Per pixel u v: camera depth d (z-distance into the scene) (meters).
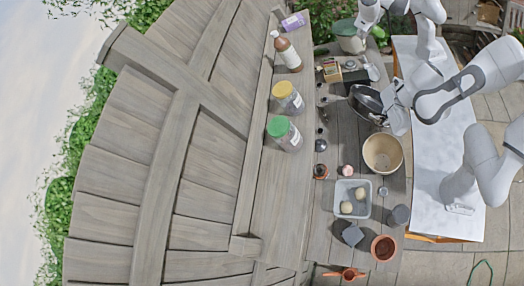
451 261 0.786
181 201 0.517
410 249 1.069
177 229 0.503
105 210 0.348
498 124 0.525
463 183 0.331
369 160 0.724
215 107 0.566
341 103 0.896
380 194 0.682
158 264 0.426
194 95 0.499
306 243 0.855
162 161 0.436
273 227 0.640
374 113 0.586
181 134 0.476
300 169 0.630
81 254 0.299
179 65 0.448
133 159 0.407
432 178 0.547
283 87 0.602
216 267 0.626
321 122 0.953
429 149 0.570
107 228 0.355
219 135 0.619
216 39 0.548
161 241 0.436
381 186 0.693
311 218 0.875
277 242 0.616
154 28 0.388
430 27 0.390
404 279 1.027
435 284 0.829
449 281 0.747
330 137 0.903
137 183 0.412
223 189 0.653
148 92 0.412
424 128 0.594
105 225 0.351
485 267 0.521
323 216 0.837
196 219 0.550
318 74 1.028
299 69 0.718
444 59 0.487
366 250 0.672
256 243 0.617
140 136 0.410
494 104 0.533
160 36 0.410
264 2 0.867
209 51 0.529
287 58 0.666
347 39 0.776
